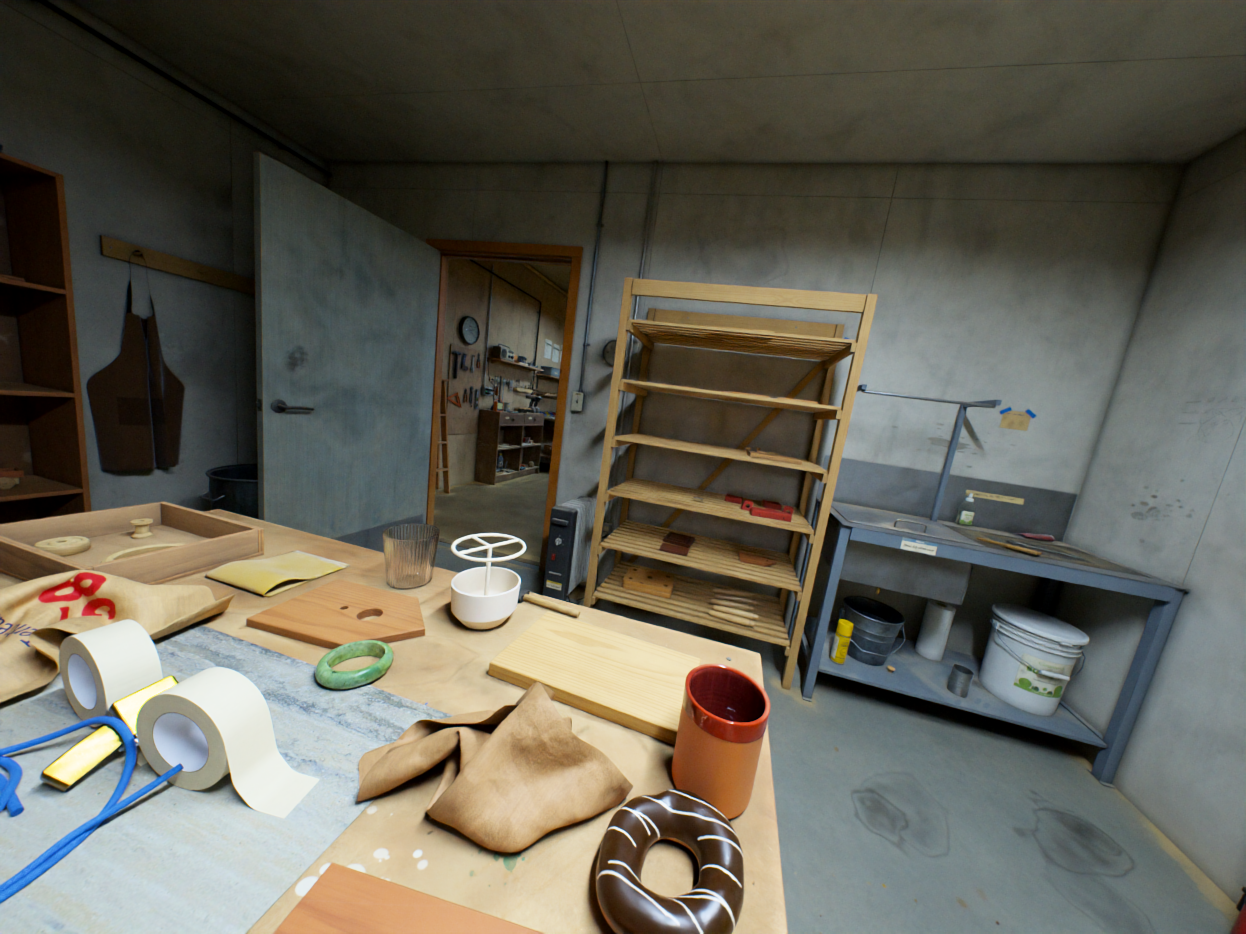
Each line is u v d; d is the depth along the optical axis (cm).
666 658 54.1
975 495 201.8
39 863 25.6
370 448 234.5
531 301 544.7
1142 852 128.4
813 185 203.1
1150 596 142.9
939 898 106.9
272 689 42.0
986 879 113.4
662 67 158.3
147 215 197.8
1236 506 132.2
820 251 206.0
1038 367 189.6
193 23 169.7
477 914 25.2
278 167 169.8
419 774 33.3
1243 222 144.5
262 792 31.7
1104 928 105.4
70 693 36.0
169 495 223.4
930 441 204.3
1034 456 194.3
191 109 206.0
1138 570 157.9
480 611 55.2
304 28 164.1
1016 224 185.1
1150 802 141.4
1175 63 129.1
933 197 191.5
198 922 24.3
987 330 192.7
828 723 165.7
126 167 188.9
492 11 144.9
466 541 301.2
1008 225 185.9
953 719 179.2
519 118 199.9
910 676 181.4
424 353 259.7
